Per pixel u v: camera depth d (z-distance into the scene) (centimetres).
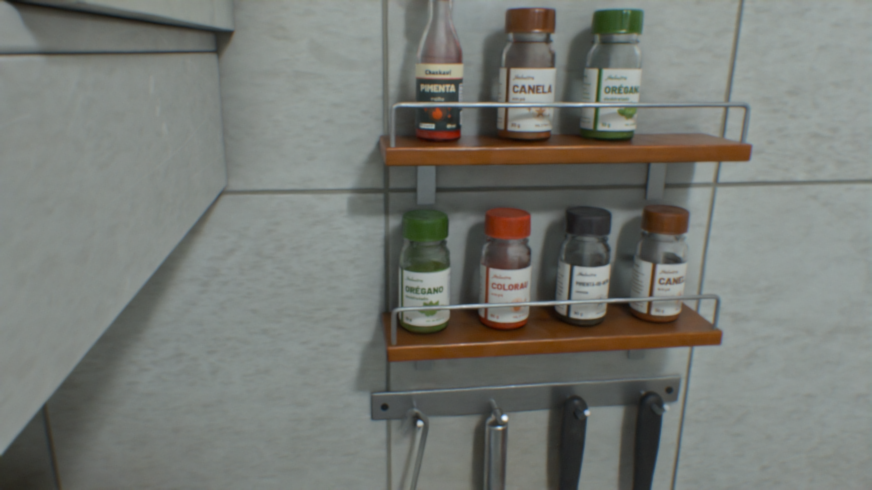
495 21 52.8
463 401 62.3
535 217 58.2
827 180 61.1
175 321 56.6
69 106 22.7
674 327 56.2
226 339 57.7
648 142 51.4
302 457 62.1
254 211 54.7
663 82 56.2
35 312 19.8
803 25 56.4
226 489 62.0
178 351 57.4
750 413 67.8
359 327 59.1
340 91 52.8
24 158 19.4
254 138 52.9
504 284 53.5
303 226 55.6
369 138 54.2
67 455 58.8
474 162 48.3
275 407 60.2
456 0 51.9
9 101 18.6
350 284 57.7
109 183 26.3
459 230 57.6
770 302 64.1
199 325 57.0
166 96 35.3
